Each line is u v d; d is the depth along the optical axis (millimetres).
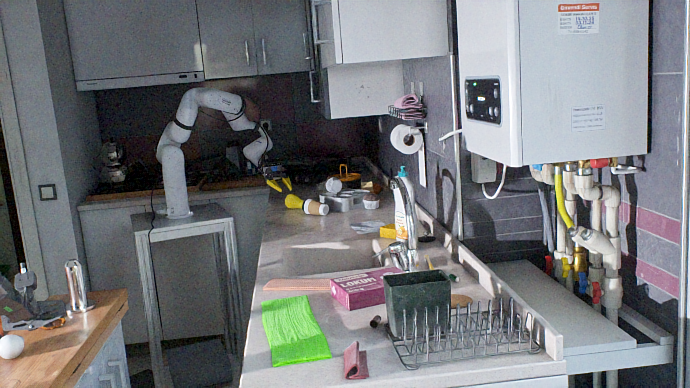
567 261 1545
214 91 2661
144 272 2541
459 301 1491
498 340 1274
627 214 1430
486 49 1386
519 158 1287
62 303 1608
